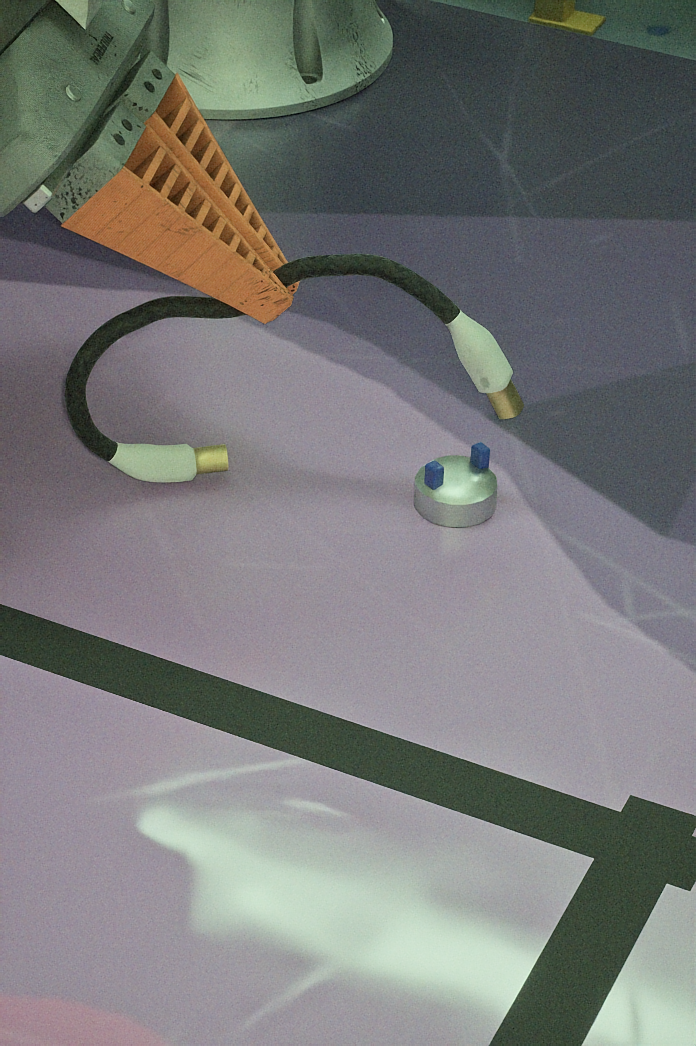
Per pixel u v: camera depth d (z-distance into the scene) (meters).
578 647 0.885
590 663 0.879
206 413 0.994
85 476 0.958
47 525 0.933
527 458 0.976
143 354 1.027
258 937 0.770
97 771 0.827
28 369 1.015
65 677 0.864
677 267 1.094
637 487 0.963
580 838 0.808
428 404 1.004
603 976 0.761
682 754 0.842
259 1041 0.737
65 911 0.776
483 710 0.857
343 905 0.782
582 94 1.221
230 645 0.881
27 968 0.757
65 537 0.927
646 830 0.812
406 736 0.845
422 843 0.805
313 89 1.197
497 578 0.915
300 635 0.886
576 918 0.780
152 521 0.937
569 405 1.006
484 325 1.052
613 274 1.088
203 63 1.184
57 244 1.094
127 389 1.006
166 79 0.913
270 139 1.176
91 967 0.758
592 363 1.031
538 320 1.056
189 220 0.876
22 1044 0.733
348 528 0.937
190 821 0.809
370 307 1.061
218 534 0.931
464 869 0.796
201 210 0.886
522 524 0.942
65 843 0.800
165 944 0.766
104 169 0.855
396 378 1.018
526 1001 0.752
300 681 0.866
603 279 1.084
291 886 0.788
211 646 0.880
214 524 0.936
